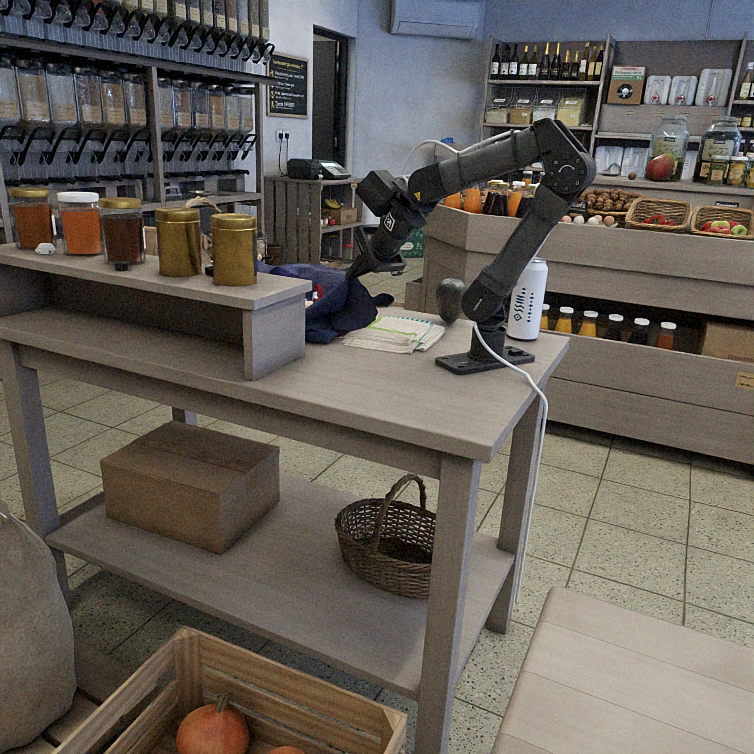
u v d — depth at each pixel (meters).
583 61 5.601
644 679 0.324
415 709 1.380
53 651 1.114
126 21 3.408
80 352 1.187
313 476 2.287
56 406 2.735
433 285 3.055
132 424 2.608
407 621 1.289
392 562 1.310
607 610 0.370
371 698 1.402
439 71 6.325
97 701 1.234
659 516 2.149
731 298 2.322
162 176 3.808
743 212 2.497
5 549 1.004
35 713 1.106
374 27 6.087
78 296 1.384
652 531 2.063
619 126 5.731
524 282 1.294
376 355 1.209
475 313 1.153
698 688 0.320
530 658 0.334
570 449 2.586
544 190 1.034
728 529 2.095
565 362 2.555
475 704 1.400
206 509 1.432
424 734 1.140
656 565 1.896
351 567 1.419
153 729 1.137
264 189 5.217
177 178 4.112
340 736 1.089
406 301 3.303
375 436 1.008
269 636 1.251
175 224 1.088
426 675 1.095
